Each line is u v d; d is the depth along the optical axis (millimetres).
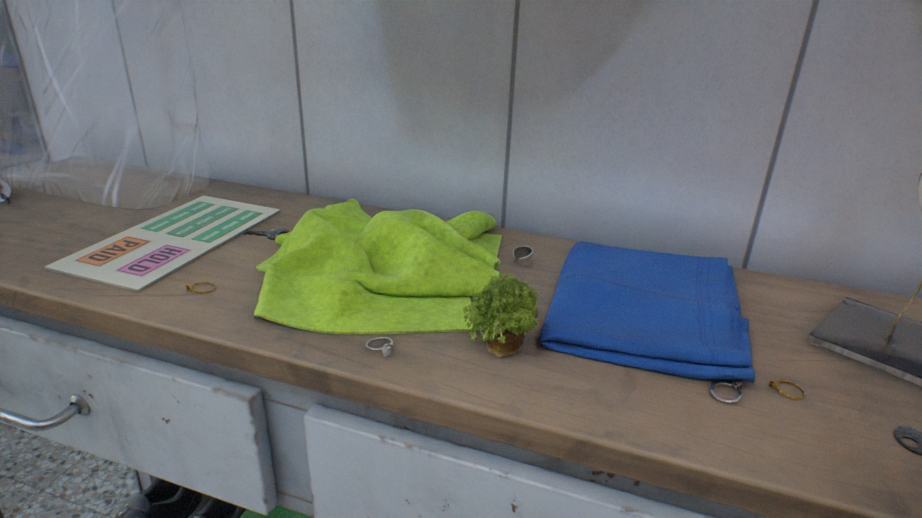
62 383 535
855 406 407
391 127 672
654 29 543
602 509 383
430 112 649
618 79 571
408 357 440
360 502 462
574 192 631
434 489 428
